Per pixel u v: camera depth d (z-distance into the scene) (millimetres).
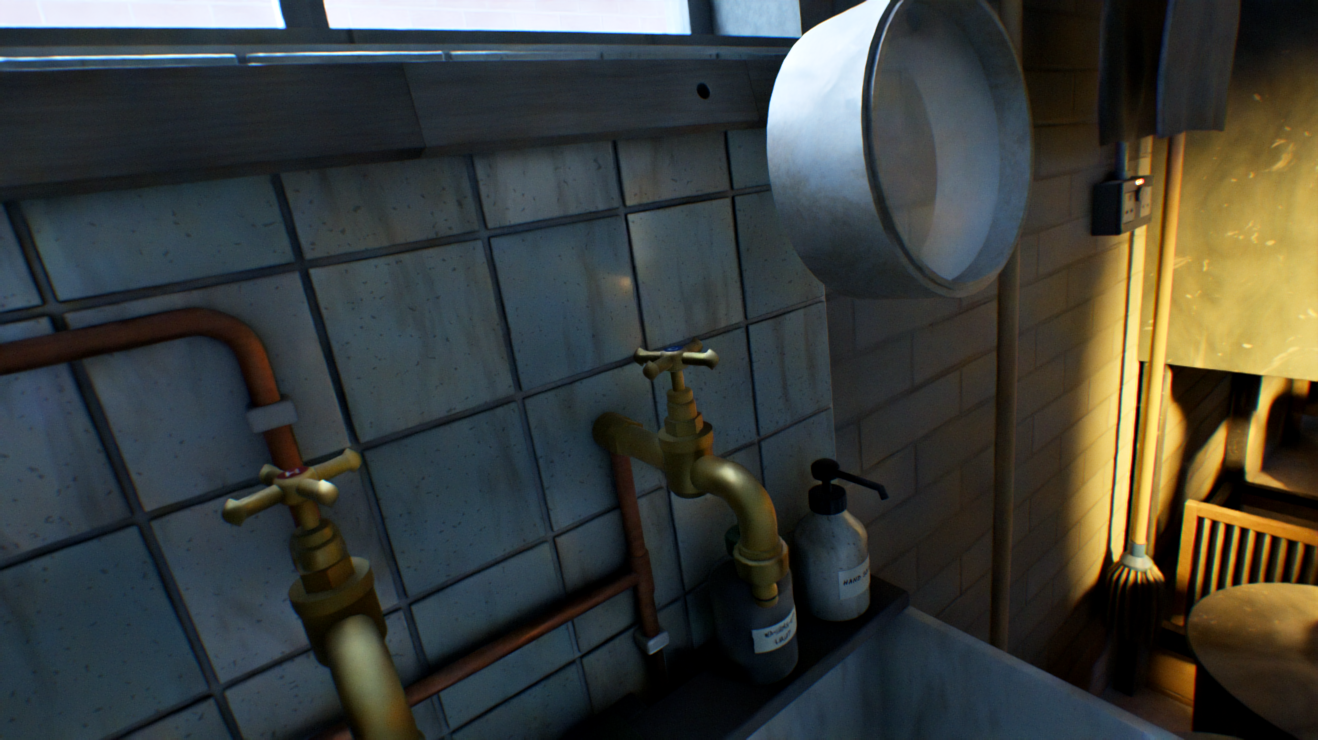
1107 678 1493
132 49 304
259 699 379
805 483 662
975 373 864
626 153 476
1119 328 1177
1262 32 982
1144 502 1225
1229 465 1863
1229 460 1860
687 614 592
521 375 452
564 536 494
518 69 372
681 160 507
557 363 468
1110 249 1094
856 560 586
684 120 439
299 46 346
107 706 334
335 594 280
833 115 367
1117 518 1344
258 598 371
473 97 356
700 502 576
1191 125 720
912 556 837
